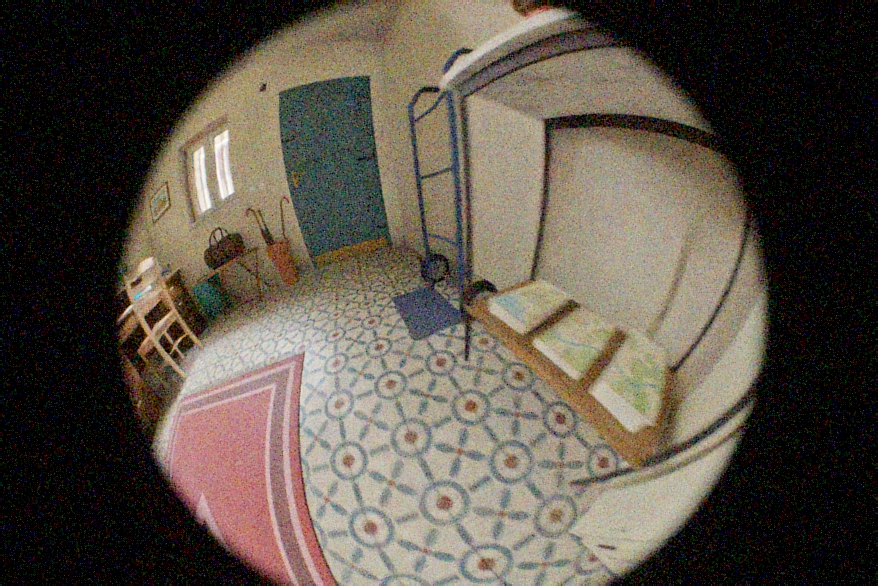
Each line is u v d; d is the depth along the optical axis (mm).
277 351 694
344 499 253
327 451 358
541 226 452
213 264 794
